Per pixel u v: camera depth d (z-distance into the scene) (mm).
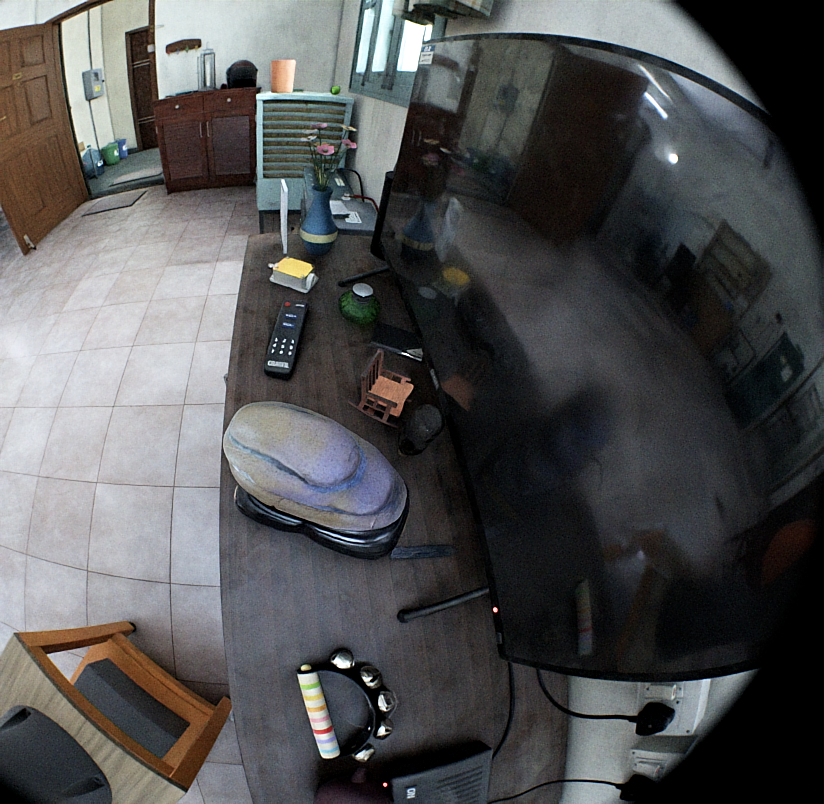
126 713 288
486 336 281
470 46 176
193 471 889
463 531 348
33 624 466
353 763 163
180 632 604
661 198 78
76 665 441
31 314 1213
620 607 100
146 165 2789
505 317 248
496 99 182
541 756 124
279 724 194
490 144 216
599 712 124
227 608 273
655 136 62
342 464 235
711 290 62
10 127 846
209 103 1536
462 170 274
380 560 324
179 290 1369
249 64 1393
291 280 568
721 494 54
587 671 100
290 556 318
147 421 965
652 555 91
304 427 245
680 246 76
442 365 377
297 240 697
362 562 321
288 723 196
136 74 2286
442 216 337
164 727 297
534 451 215
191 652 574
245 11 1081
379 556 300
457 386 342
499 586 236
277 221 1844
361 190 1219
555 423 192
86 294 1323
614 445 136
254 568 305
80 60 1440
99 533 719
